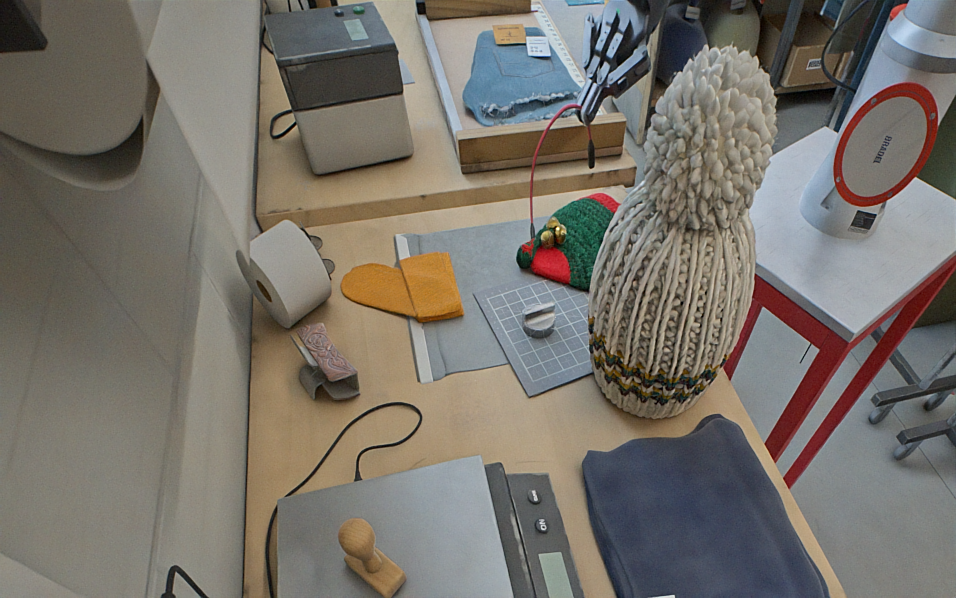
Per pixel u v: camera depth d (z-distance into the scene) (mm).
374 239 745
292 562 453
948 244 778
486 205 795
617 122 832
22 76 198
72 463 311
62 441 306
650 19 594
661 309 471
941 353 2037
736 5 2583
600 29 632
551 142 828
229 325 592
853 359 2003
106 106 212
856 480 1730
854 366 1985
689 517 523
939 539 1633
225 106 296
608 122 829
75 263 350
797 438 1806
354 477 551
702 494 542
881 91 556
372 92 754
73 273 346
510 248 746
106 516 331
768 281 743
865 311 699
